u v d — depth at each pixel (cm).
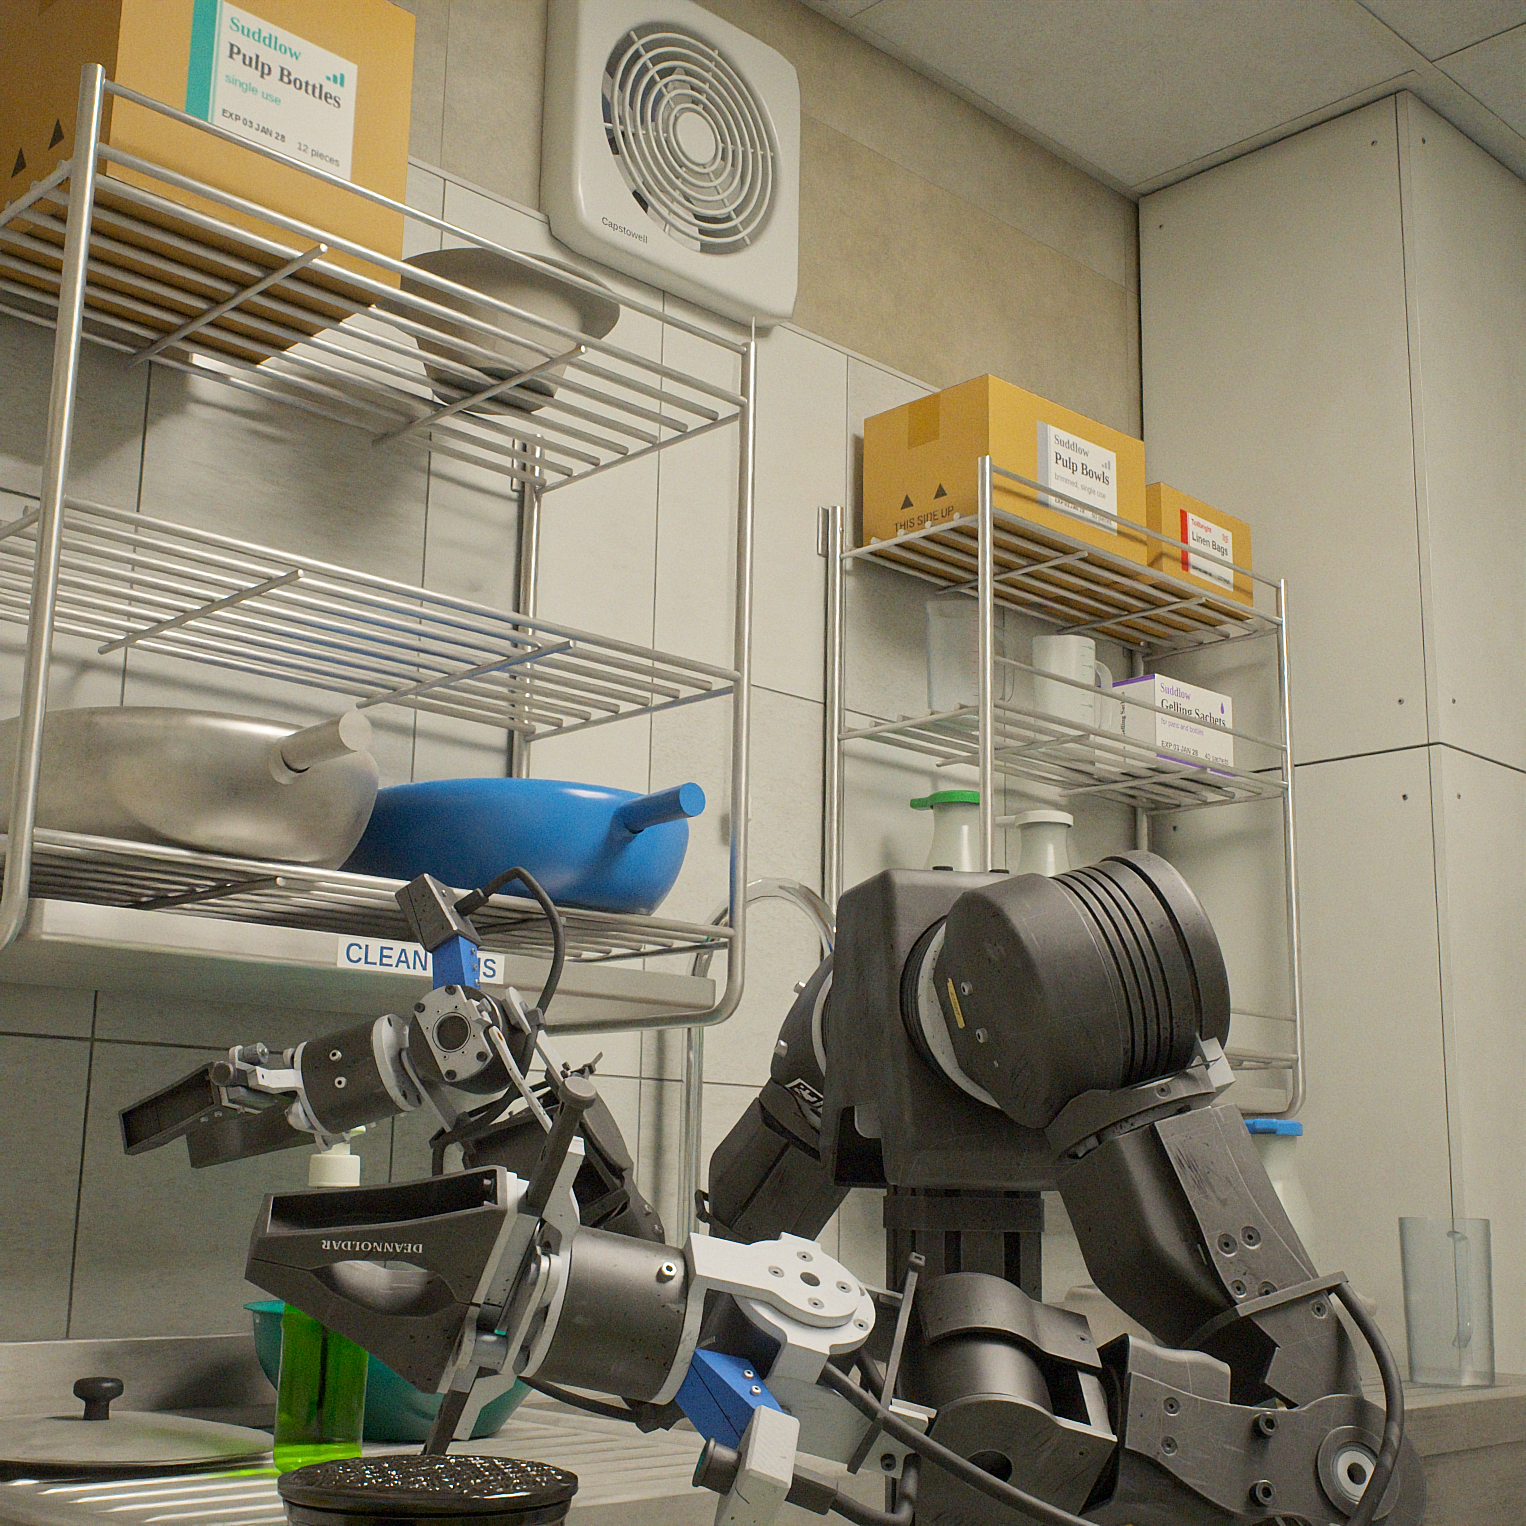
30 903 129.9
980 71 263.6
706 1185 210.3
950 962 86.8
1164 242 290.6
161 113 143.5
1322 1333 77.5
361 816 146.2
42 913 129.9
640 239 215.3
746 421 181.2
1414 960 245.2
